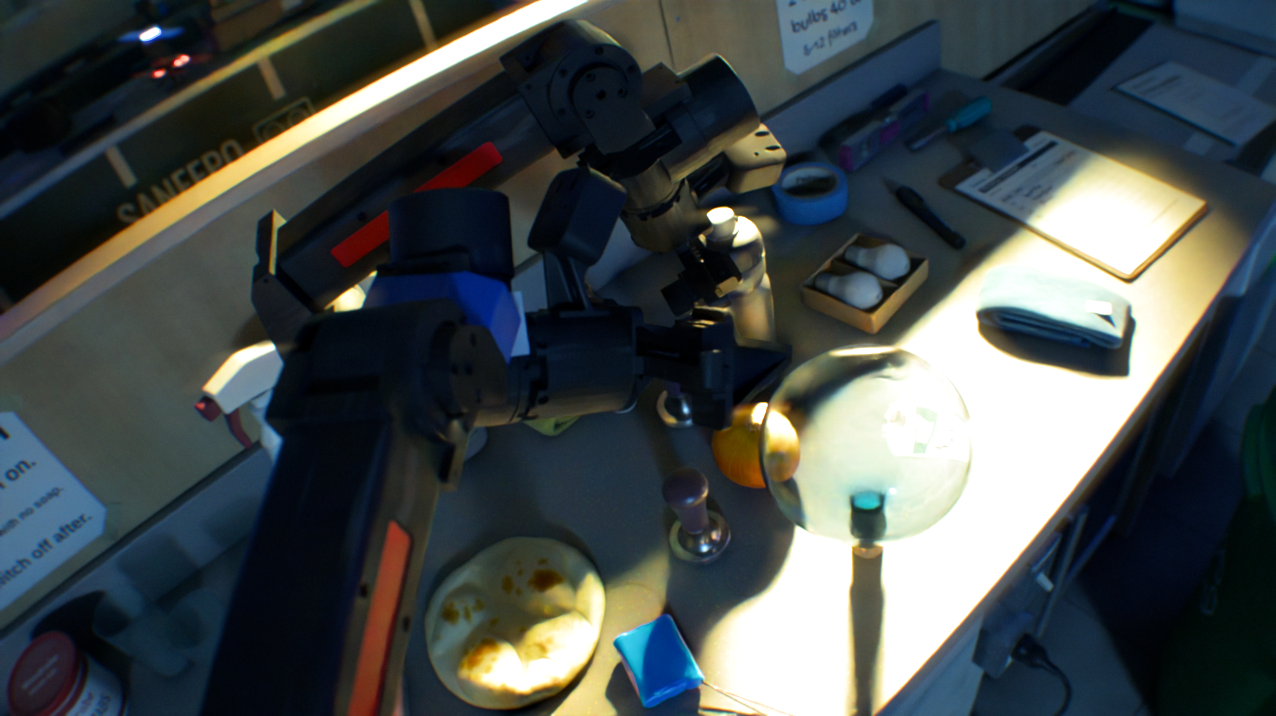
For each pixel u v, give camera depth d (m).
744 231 0.747
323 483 0.262
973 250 0.970
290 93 2.553
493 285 0.353
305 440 0.276
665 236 0.589
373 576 0.250
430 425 0.296
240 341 0.774
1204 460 1.670
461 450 0.324
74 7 3.373
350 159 0.771
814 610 0.670
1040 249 0.948
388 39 2.711
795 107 1.140
